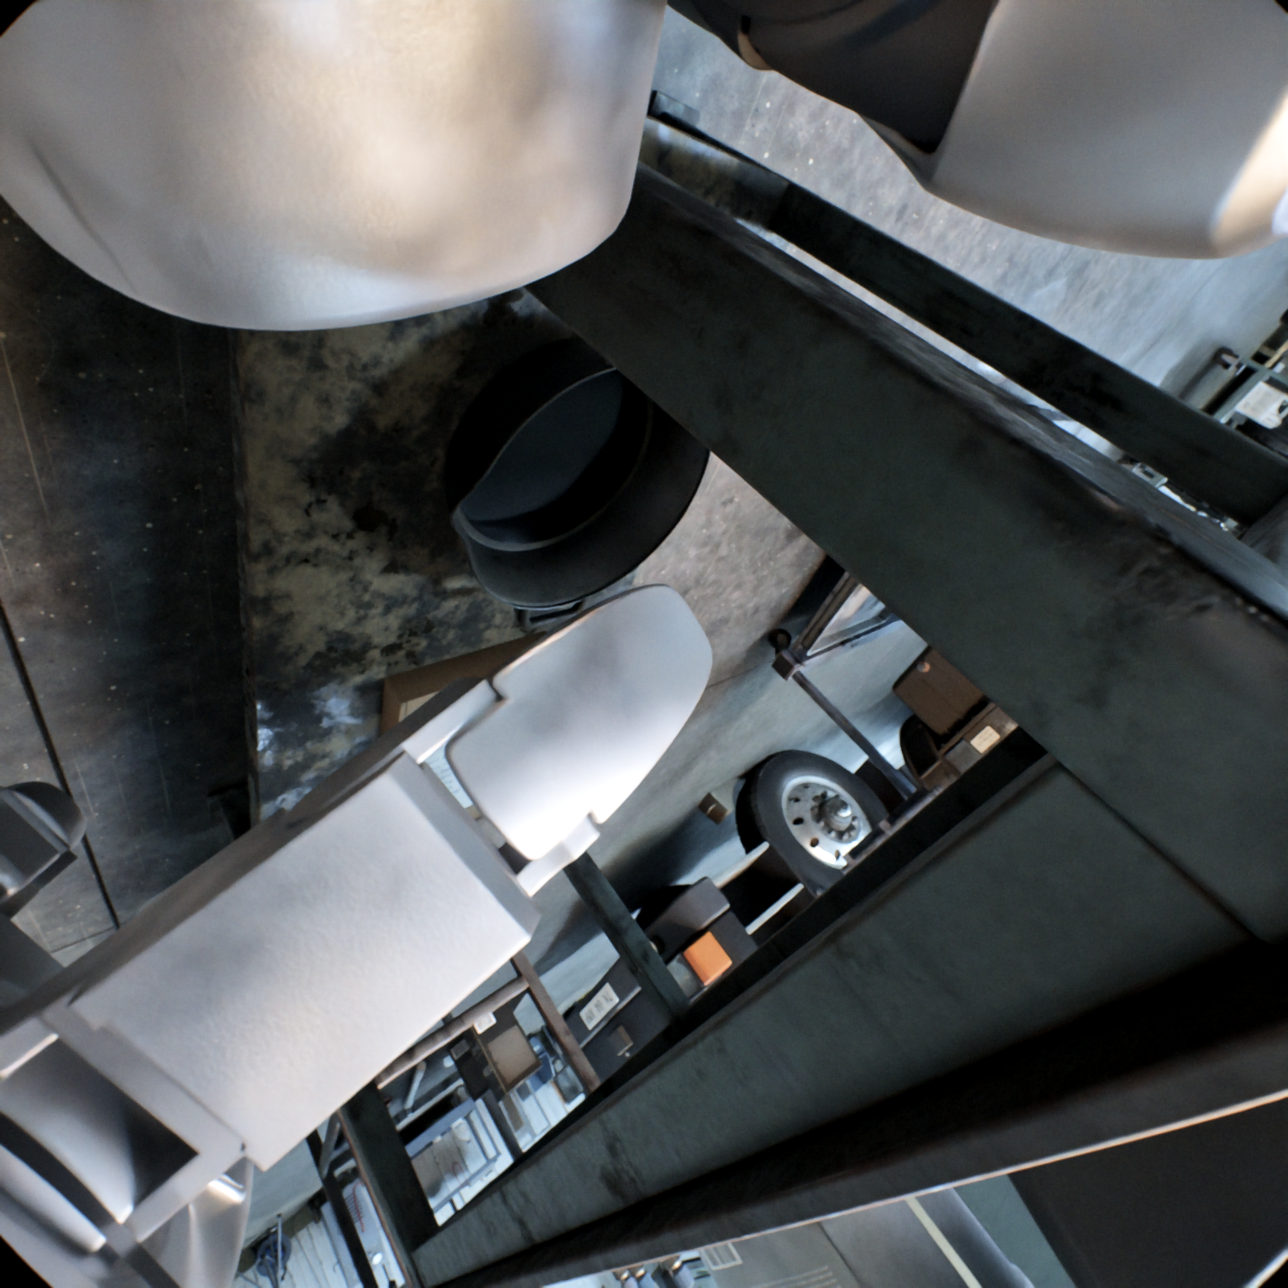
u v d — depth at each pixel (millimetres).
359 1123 935
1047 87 68
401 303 81
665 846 4251
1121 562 125
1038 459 132
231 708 1057
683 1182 306
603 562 880
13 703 820
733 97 849
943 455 145
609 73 74
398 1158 923
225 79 56
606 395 748
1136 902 141
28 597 743
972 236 1432
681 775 3192
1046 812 150
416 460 654
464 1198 6149
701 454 803
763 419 176
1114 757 133
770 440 176
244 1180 99
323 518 634
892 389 149
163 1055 60
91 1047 62
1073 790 145
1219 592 116
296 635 718
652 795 3118
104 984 58
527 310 613
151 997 59
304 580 672
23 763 889
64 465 674
